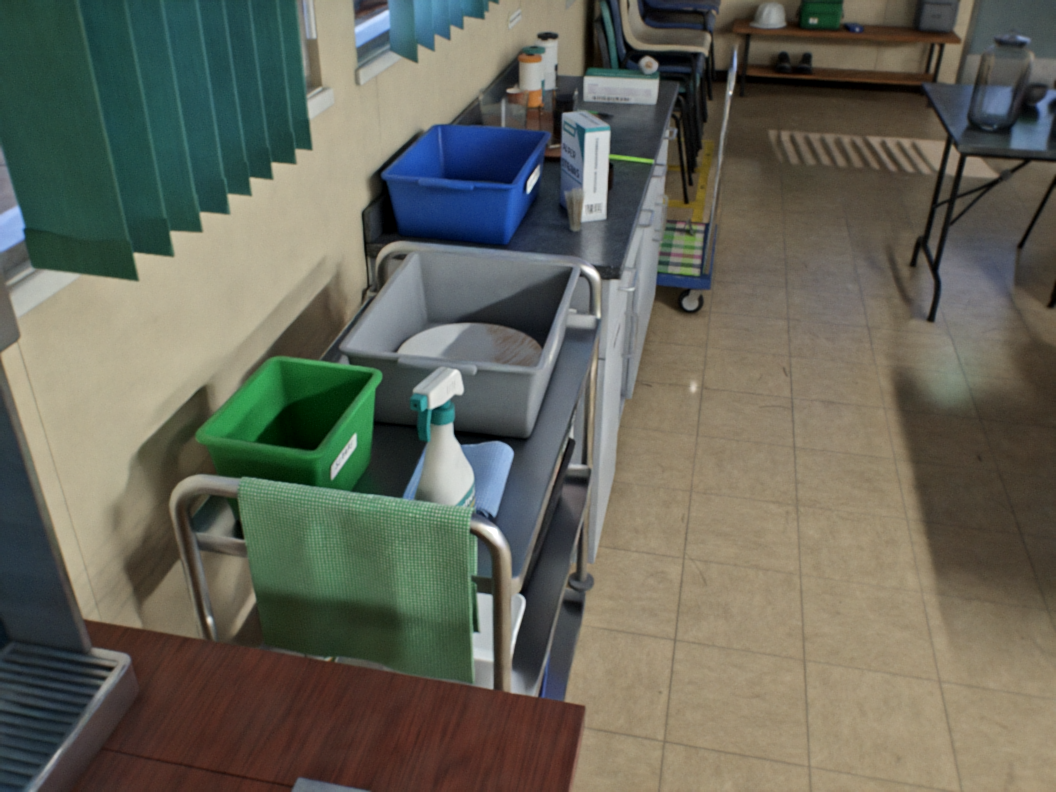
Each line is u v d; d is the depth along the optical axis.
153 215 1.021
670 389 3.291
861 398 3.252
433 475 1.181
